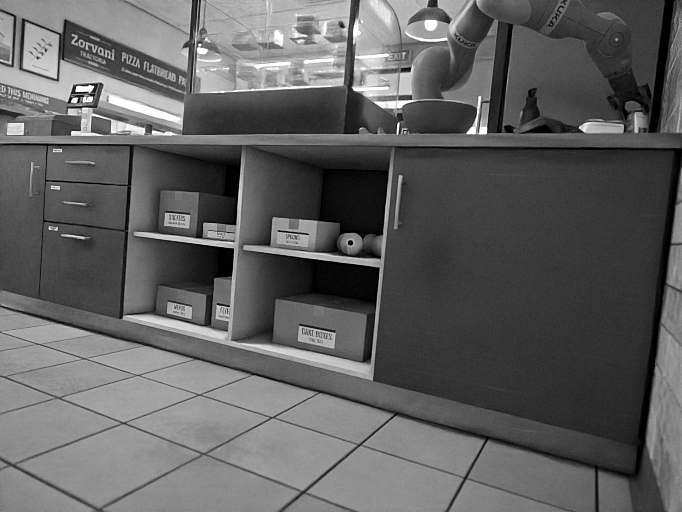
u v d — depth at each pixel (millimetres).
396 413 1648
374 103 1977
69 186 2341
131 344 2182
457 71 1915
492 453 1403
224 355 1995
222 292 2092
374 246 1858
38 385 1606
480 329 1468
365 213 2328
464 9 1729
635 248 1283
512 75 2121
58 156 2377
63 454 1185
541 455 1419
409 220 1566
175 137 2009
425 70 1918
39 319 2481
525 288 1409
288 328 1928
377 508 1076
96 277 2260
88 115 2513
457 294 1498
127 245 2190
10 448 1190
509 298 1429
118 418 1412
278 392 1742
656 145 1250
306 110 1844
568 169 1354
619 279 1301
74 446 1228
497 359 1447
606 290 1315
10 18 4468
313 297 2067
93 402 1510
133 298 2247
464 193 1485
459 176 1491
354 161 2060
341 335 1826
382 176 2286
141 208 2233
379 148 1668
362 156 1893
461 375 1496
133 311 2254
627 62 1619
